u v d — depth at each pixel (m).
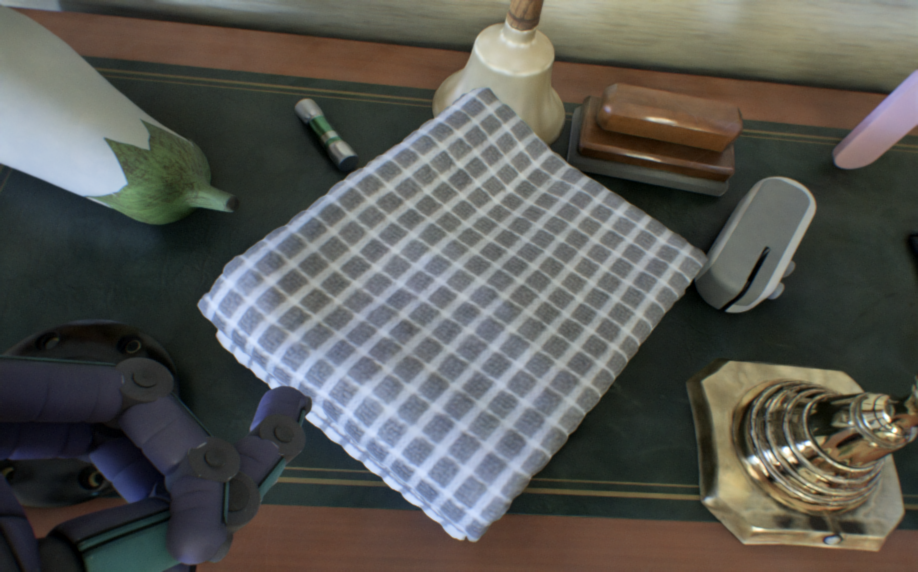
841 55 0.432
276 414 0.147
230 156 0.344
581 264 0.259
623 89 0.337
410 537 0.257
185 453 0.118
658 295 0.257
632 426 0.291
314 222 0.240
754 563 0.267
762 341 0.322
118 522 0.106
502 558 0.257
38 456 0.120
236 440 0.268
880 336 0.331
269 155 0.347
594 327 0.242
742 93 0.417
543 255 0.257
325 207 0.244
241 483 0.126
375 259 0.244
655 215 0.356
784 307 0.334
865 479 0.258
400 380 0.219
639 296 0.254
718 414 0.289
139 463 0.126
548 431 0.215
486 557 0.256
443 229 0.255
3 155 0.285
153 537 0.108
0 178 0.321
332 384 0.219
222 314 0.231
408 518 0.261
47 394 0.109
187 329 0.291
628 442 0.287
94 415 0.116
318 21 0.417
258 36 0.394
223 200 0.290
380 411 0.216
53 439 0.119
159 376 0.125
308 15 0.413
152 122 0.295
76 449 0.123
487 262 0.249
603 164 0.358
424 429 0.214
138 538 0.106
